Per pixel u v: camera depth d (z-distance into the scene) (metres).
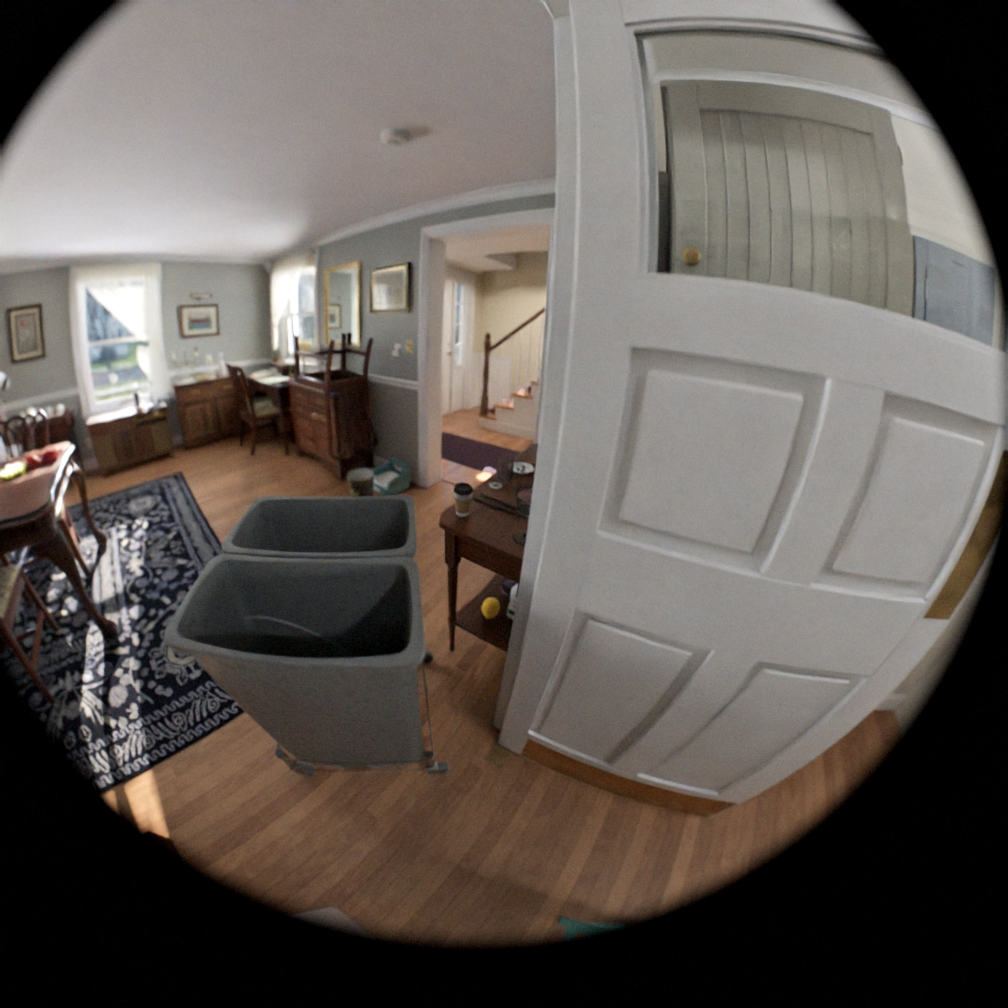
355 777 0.612
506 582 1.314
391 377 2.651
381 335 2.624
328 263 2.877
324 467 2.895
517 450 3.590
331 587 0.643
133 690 0.572
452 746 0.776
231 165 1.150
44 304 1.372
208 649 0.348
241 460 2.837
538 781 0.640
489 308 5.008
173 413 2.904
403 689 0.471
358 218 2.321
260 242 2.709
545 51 0.619
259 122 0.869
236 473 2.567
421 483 2.689
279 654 0.655
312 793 0.516
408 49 0.624
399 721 0.508
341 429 2.522
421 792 0.596
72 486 1.657
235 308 3.382
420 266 2.234
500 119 1.027
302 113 0.883
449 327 4.585
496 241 3.063
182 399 2.743
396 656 0.426
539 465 0.575
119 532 1.409
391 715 0.493
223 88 0.601
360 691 0.445
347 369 2.914
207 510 1.945
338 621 0.673
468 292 4.751
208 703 0.698
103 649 0.649
